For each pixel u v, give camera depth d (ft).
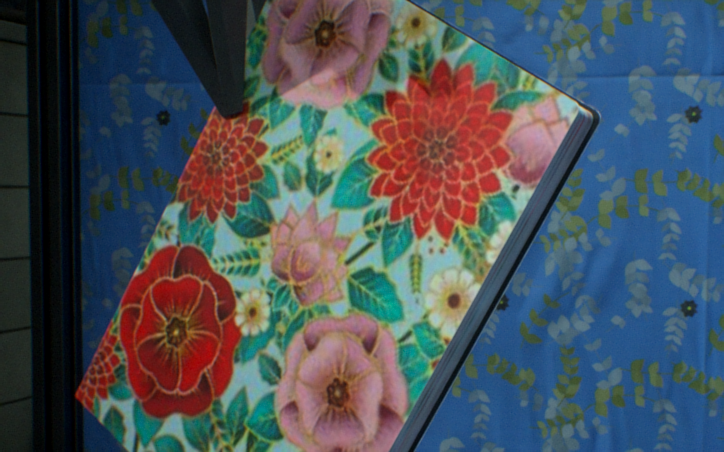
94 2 4.439
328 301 1.486
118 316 1.683
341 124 1.497
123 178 4.459
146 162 4.432
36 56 4.367
